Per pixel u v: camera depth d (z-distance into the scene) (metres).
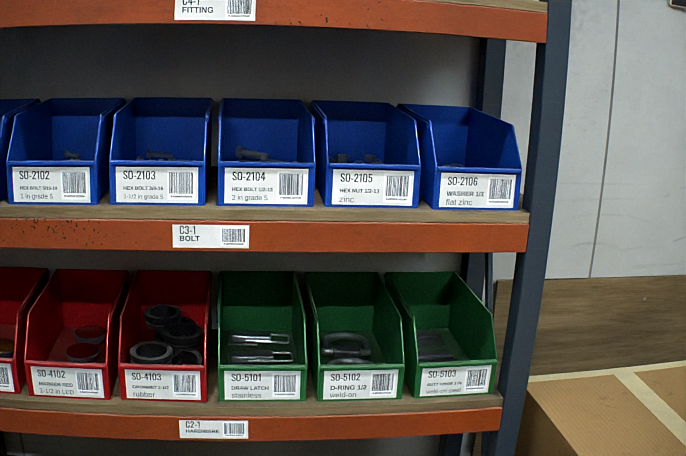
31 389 1.086
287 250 1.058
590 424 1.164
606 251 1.478
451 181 1.079
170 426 1.111
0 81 1.233
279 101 1.287
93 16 0.935
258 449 1.497
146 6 0.942
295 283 1.325
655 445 1.086
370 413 1.152
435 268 1.436
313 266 1.403
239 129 1.292
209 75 1.283
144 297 1.351
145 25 1.244
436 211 1.077
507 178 1.090
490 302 1.319
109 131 1.109
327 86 1.315
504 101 1.364
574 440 1.115
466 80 1.344
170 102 1.262
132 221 1.017
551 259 1.465
